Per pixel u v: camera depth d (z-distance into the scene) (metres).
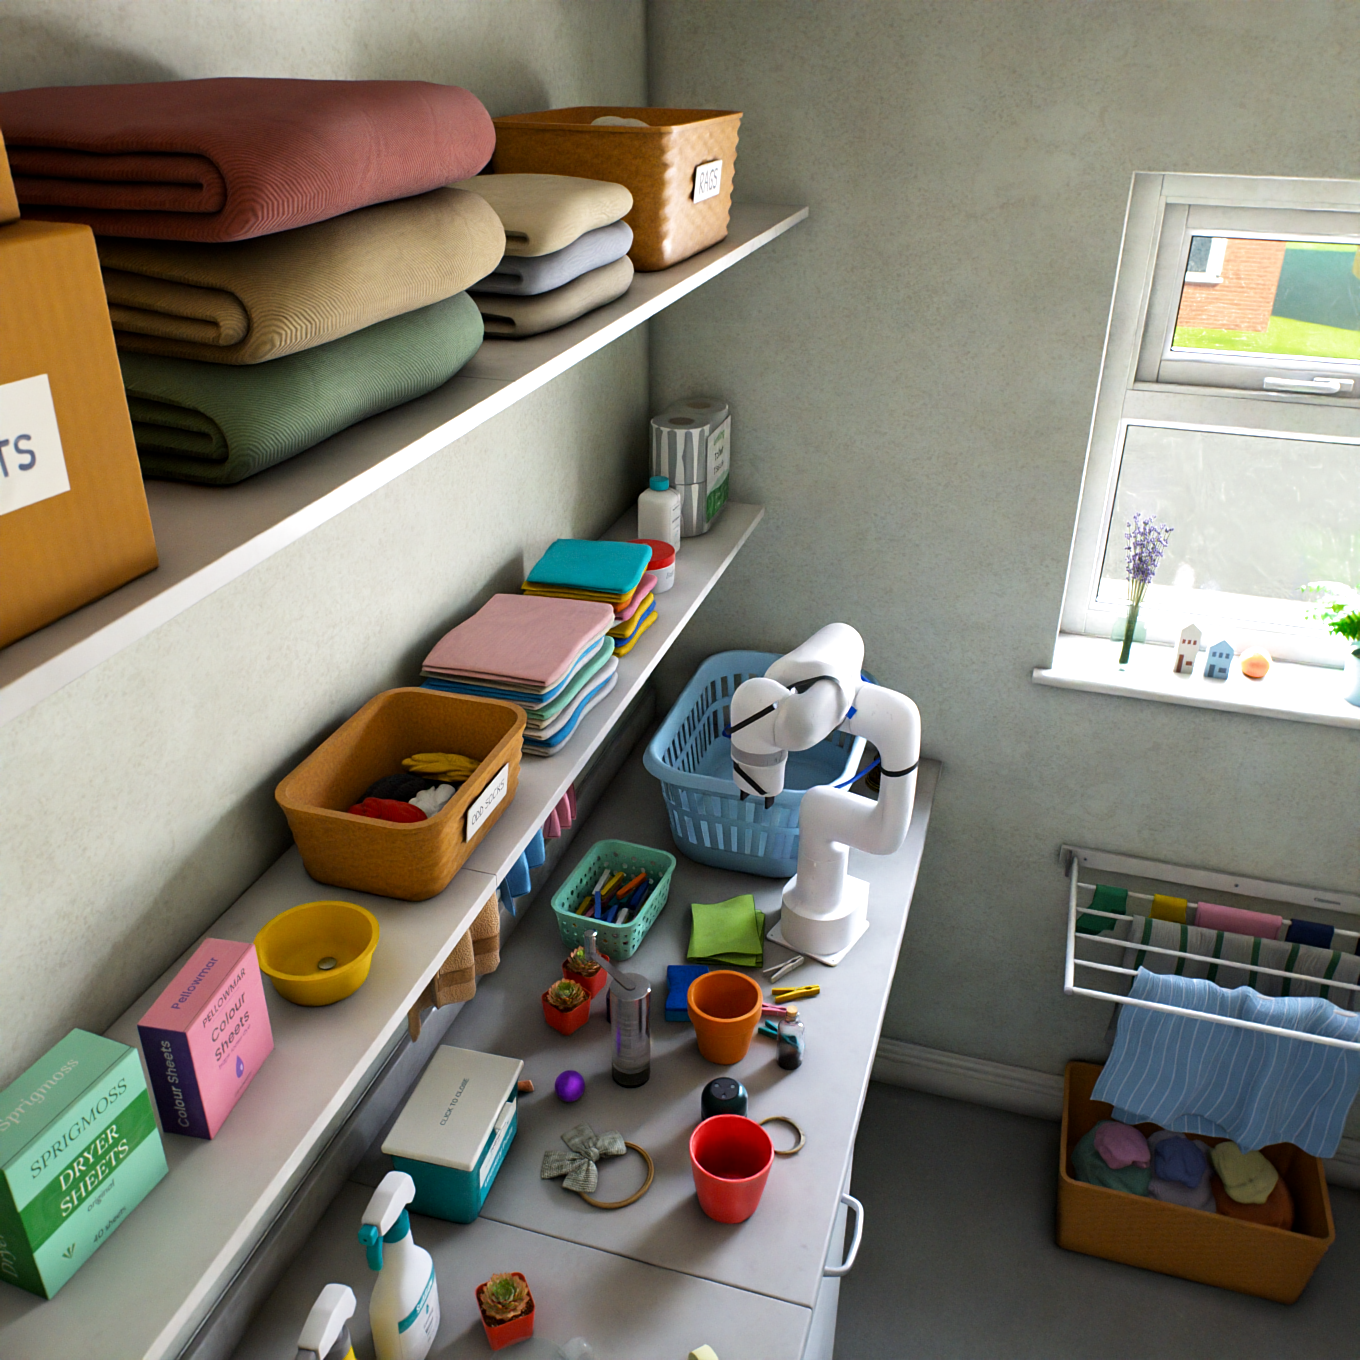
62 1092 0.917
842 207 2.164
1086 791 2.526
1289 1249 2.408
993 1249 2.606
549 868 2.221
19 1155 0.866
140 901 1.183
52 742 1.044
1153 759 2.452
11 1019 1.046
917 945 2.820
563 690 1.619
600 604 1.739
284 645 1.352
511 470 1.855
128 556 0.700
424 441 0.960
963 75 2.020
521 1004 1.940
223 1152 1.037
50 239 0.615
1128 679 2.396
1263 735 2.365
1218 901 2.549
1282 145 1.935
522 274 1.217
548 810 1.504
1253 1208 2.507
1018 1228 2.652
